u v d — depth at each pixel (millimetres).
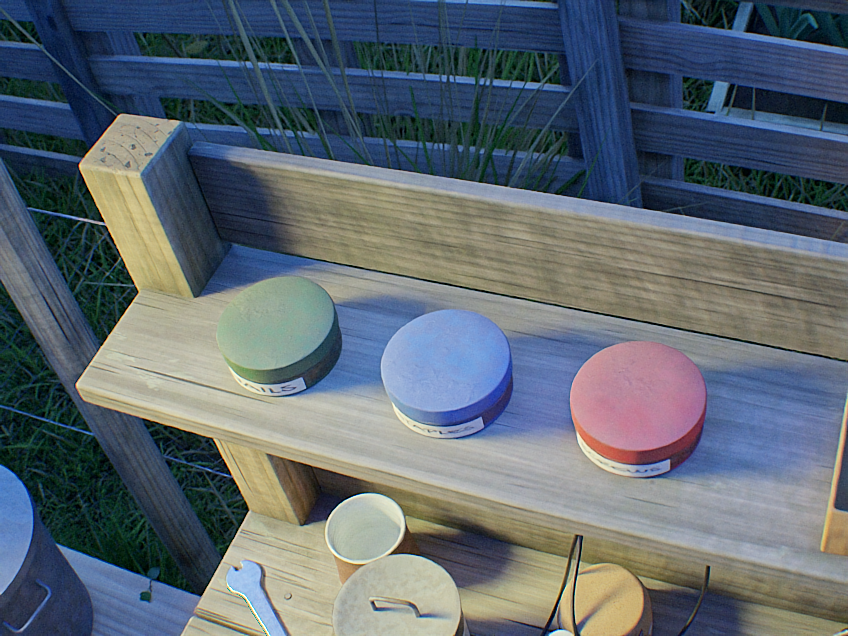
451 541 1169
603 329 854
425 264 879
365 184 837
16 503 1423
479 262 852
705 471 756
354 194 850
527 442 798
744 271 749
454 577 1140
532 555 1142
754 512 728
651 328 847
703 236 742
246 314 878
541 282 841
